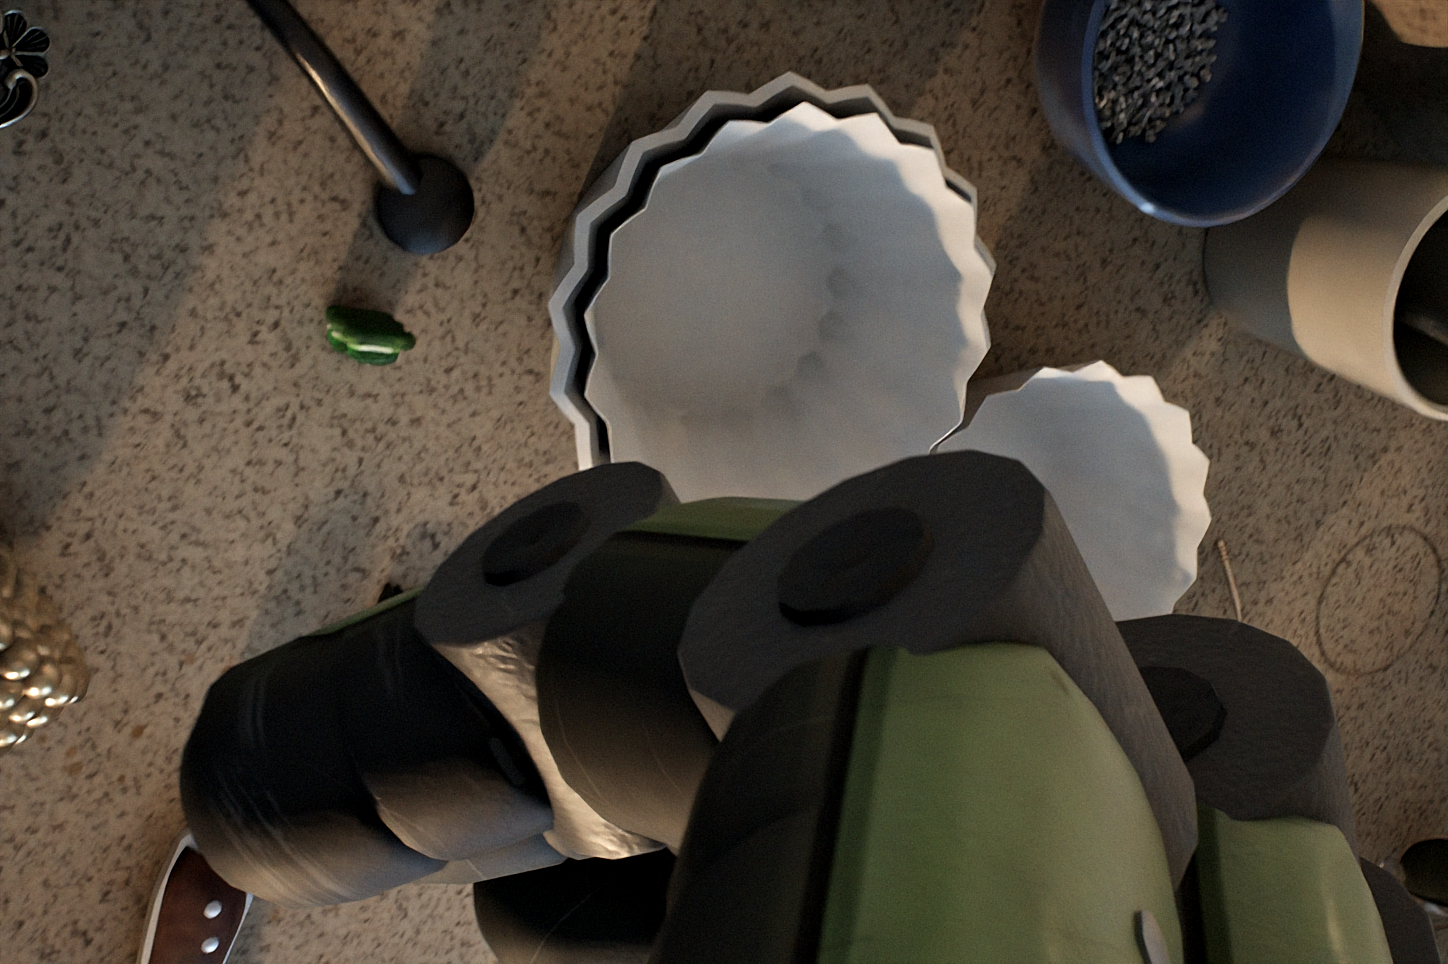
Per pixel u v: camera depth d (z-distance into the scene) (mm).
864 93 415
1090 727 52
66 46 406
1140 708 59
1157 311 558
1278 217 526
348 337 427
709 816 51
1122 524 546
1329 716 71
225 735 77
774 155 450
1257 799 69
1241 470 593
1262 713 73
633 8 458
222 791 77
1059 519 57
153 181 423
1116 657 58
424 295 459
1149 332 559
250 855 77
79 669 409
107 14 408
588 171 467
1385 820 678
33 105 391
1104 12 501
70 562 443
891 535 58
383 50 435
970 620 53
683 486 436
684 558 66
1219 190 498
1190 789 62
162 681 462
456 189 442
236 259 436
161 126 420
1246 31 514
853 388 467
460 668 72
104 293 426
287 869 77
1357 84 563
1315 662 636
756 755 51
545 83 455
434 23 439
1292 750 70
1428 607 651
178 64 417
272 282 442
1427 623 653
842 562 59
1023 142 519
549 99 456
